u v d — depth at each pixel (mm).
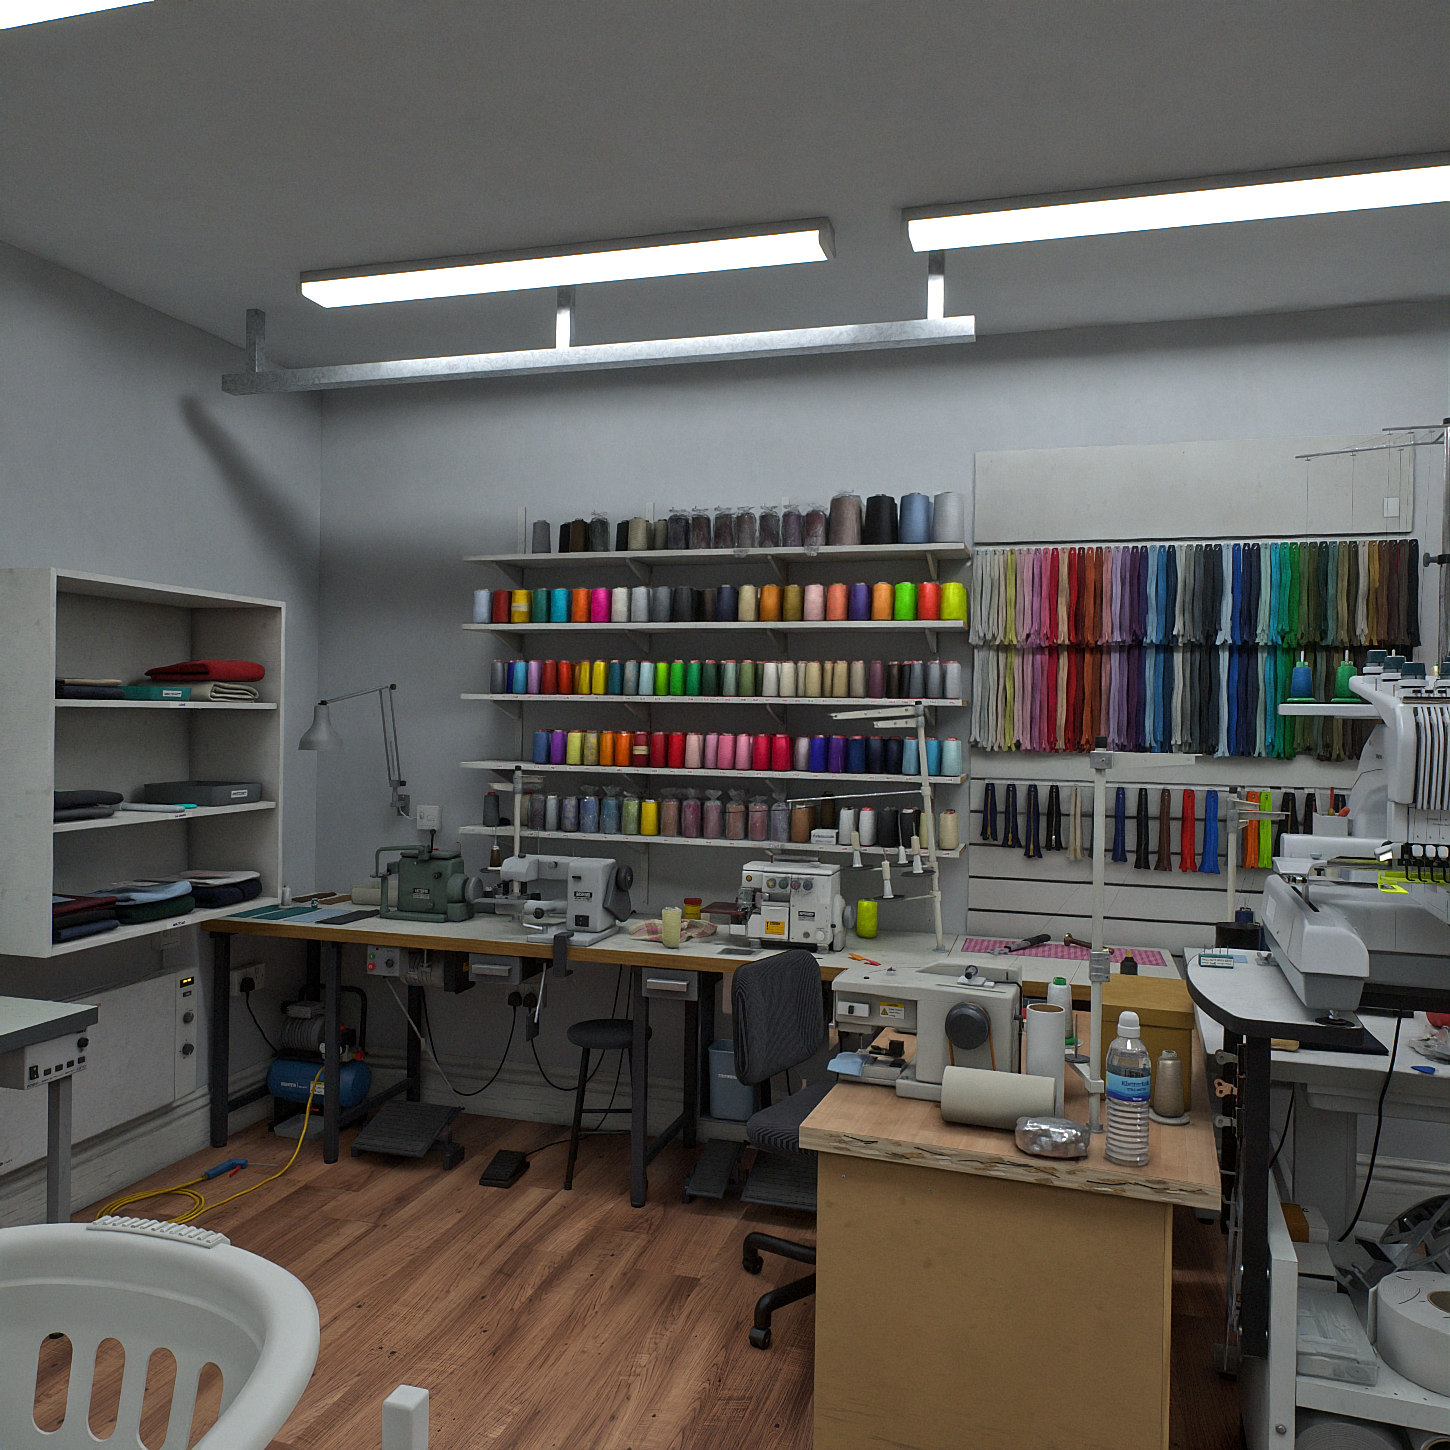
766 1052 2930
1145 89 2255
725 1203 3472
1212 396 3530
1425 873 1917
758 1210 3426
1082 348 3635
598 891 3541
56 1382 2504
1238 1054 1897
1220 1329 2798
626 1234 3256
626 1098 4041
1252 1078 1881
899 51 2139
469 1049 4231
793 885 3393
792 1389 2521
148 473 3584
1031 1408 2018
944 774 3519
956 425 3744
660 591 3772
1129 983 2485
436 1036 4269
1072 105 2318
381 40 2130
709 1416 2420
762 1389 2520
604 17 2049
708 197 2758
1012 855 3677
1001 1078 2130
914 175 2629
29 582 2826
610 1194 3523
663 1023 4023
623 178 2667
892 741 3623
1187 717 3500
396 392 4315
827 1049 3862
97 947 3425
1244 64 2164
